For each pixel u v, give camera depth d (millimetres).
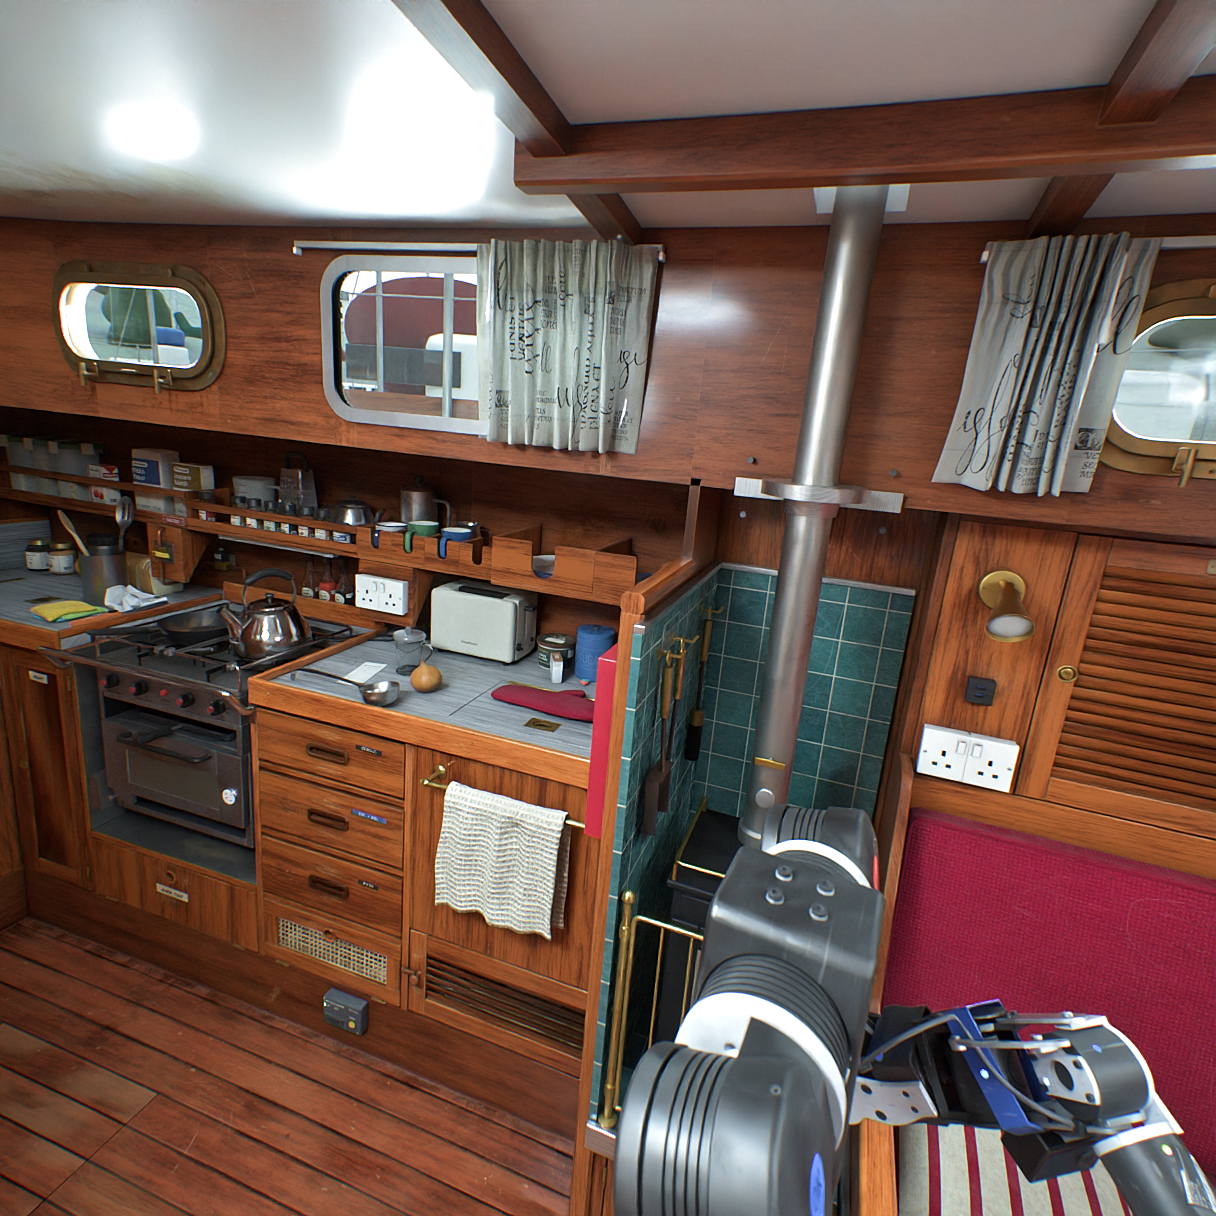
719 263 1127
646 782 1059
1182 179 852
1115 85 663
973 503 1076
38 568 2380
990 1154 1069
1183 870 1197
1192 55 593
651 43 696
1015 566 1182
